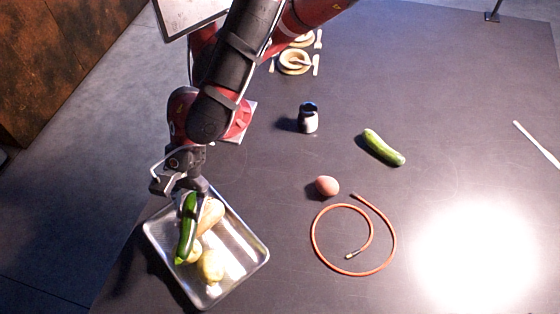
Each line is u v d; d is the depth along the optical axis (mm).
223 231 1117
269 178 1217
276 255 1070
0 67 2118
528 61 1484
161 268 1060
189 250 927
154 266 1064
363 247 1063
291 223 1125
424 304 978
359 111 1364
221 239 1103
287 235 1103
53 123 2547
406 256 1054
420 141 1278
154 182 813
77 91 2715
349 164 1236
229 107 726
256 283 1027
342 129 1320
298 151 1273
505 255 1043
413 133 1299
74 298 1871
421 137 1288
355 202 1156
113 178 2274
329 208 1142
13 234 2083
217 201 1111
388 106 1373
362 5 1731
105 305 1006
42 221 2124
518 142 1261
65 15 2480
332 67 1500
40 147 2432
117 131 2484
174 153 842
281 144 1293
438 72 1464
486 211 1122
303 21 924
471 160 1227
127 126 2505
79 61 2699
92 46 2789
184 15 958
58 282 1920
